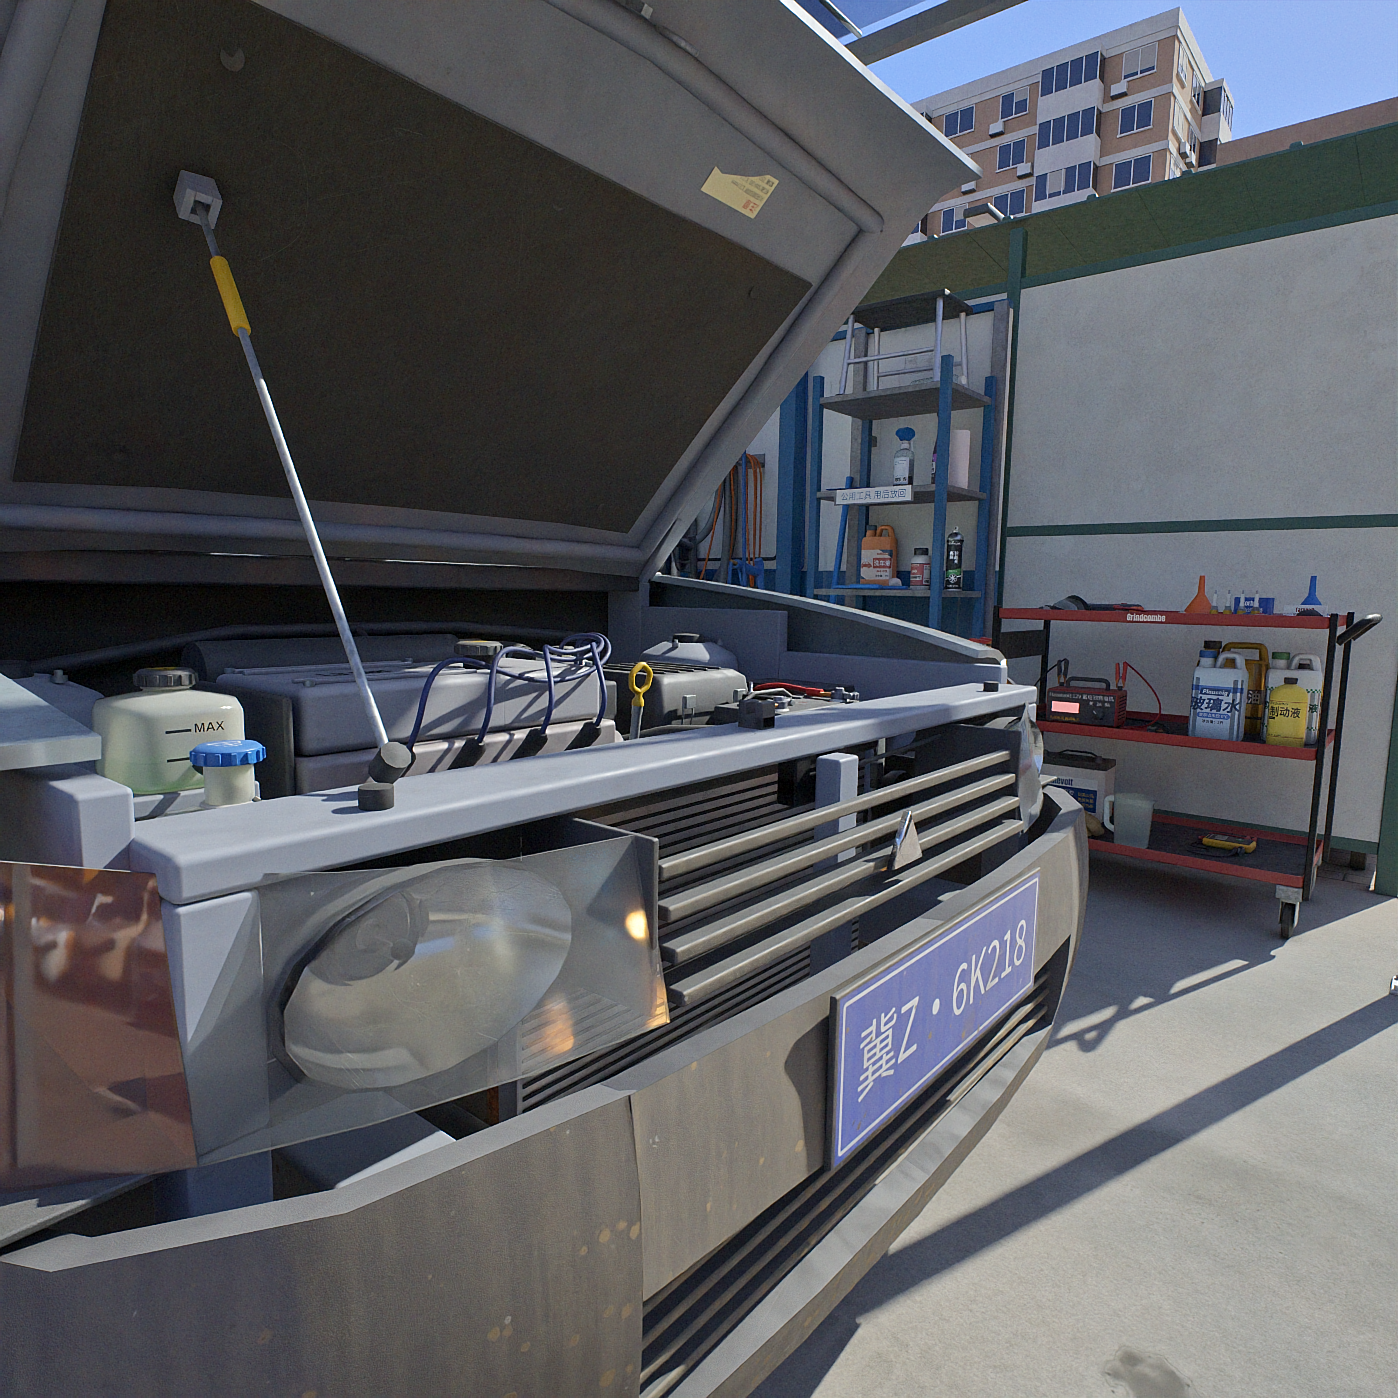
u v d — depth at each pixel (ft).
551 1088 2.813
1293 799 9.631
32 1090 2.321
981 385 11.067
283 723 3.010
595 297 4.227
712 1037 2.115
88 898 1.600
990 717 4.571
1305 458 9.310
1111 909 8.613
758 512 13.360
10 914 1.901
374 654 4.322
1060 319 10.731
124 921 1.648
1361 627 7.380
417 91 3.056
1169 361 10.032
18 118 2.475
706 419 5.370
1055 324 10.772
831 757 3.045
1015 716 4.624
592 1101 1.837
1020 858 3.604
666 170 3.857
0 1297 1.369
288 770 3.029
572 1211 1.758
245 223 3.129
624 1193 1.836
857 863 2.833
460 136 3.262
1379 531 8.972
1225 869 8.087
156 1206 1.710
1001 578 11.427
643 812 3.026
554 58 3.212
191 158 2.860
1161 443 10.152
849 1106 2.380
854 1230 2.714
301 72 2.831
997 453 10.913
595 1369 1.825
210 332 3.382
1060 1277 3.943
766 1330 2.349
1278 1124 5.122
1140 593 10.423
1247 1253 4.107
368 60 2.904
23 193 2.698
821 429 10.981
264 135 2.926
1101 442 10.555
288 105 2.891
